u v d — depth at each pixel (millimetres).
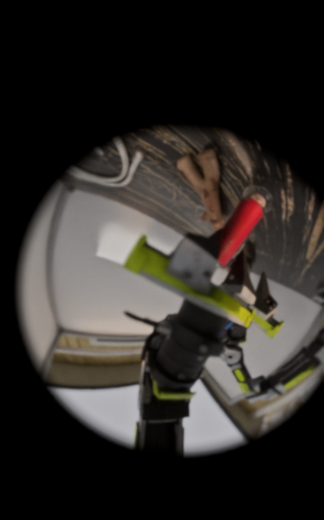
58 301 340
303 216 68
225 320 79
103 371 871
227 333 213
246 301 111
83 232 309
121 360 1082
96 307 522
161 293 764
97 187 189
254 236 239
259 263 407
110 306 580
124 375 999
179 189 182
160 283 74
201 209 246
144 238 65
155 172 131
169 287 77
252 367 463
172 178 145
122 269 528
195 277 72
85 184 154
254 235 234
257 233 216
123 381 906
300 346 260
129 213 396
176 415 59
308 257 130
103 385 706
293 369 122
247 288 102
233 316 79
